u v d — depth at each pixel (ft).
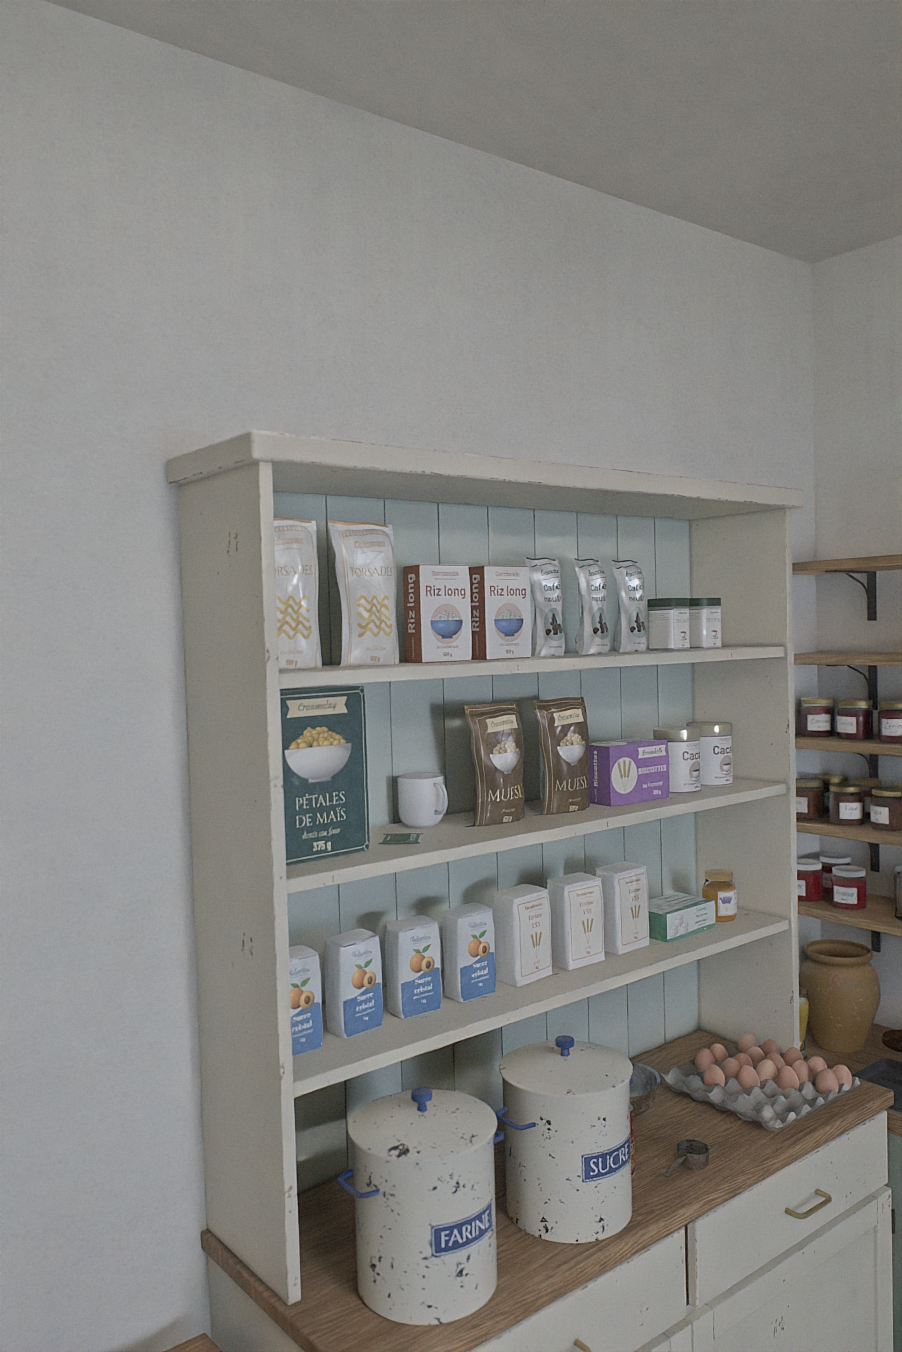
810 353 9.151
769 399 8.788
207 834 5.452
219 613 5.225
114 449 5.326
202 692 5.418
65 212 5.157
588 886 6.670
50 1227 5.181
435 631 5.913
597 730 7.496
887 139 6.803
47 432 5.118
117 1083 5.382
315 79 5.868
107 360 5.297
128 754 5.394
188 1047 5.622
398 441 6.424
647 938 7.028
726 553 7.849
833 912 8.420
